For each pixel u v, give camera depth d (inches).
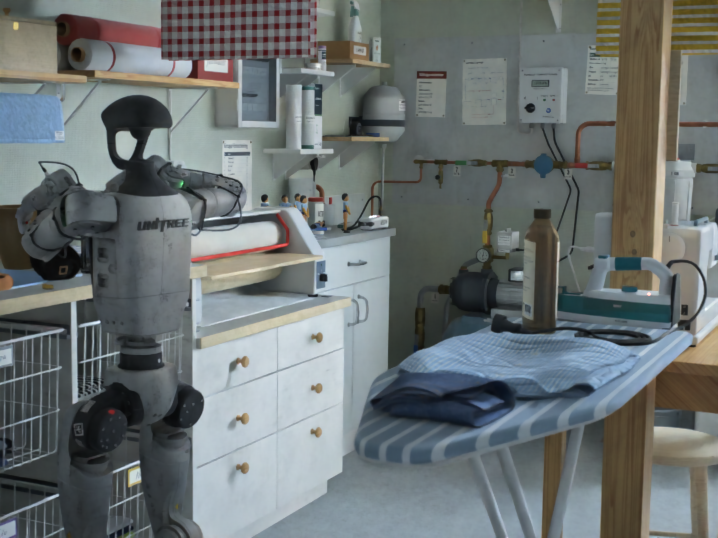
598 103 195.50
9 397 107.12
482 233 195.87
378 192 216.04
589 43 195.15
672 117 100.98
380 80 213.56
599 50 118.32
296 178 187.16
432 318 213.75
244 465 130.73
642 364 74.40
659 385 105.92
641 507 101.85
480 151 205.67
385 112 201.48
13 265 113.01
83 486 89.92
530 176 202.06
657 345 81.31
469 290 196.13
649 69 97.71
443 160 205.06
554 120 195.27
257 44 127.35
